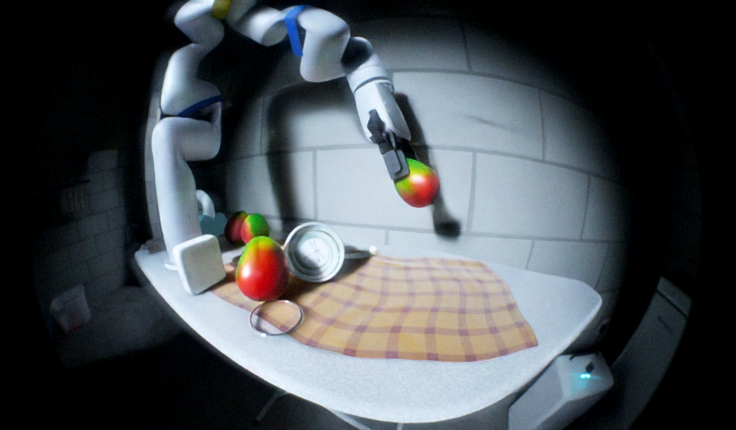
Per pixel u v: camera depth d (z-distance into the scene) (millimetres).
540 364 105
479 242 475
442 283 289
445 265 351
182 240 274
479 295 245
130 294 885
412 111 447
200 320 165
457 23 337
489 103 386
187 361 632
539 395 313
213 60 575
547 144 357
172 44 668
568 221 377
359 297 258
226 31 520
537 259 431
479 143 420
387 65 431
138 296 928
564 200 372
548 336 134
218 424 355
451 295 253
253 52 515
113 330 413
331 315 218
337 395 115
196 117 302
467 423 466
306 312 217
